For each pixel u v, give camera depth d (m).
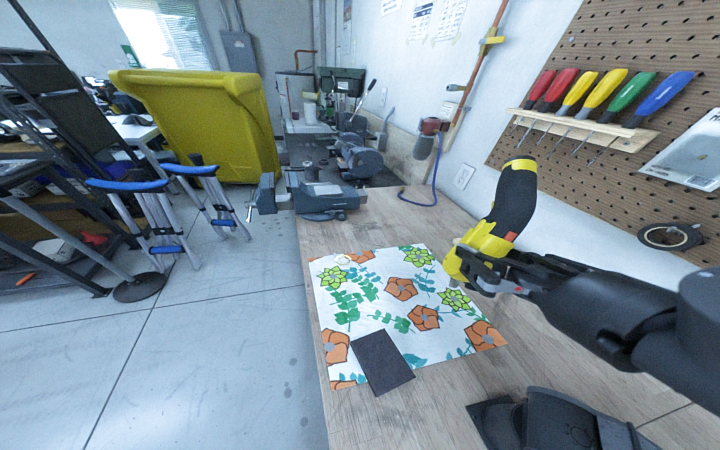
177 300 1.319
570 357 0.415
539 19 0.521
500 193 0.298
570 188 0.497
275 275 1.511
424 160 1.016
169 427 0.865
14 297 1.283
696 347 0.099
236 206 2.205
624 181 0.414
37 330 1.139
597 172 0.449
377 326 0.445
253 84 1.864
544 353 0.419
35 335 1.119
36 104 1.047
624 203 0.419
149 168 2.372
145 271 1.485
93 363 1.030
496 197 0.301
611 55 0.404
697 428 0.337
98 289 1.288
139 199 1.180
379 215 0.787
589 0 0.419
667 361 0.120
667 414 0.351
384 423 0.324
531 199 0.269
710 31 0.310
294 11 2.928
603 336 0.143
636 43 0.374
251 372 1.032
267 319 1.249
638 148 0.384
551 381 0.380
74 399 0.920
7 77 0.958
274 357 1.089
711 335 0.089
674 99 0.347
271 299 1.356
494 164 0.674
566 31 0.459
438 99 0.893
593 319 0.145
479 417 0.333
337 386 0.358
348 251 0.625
